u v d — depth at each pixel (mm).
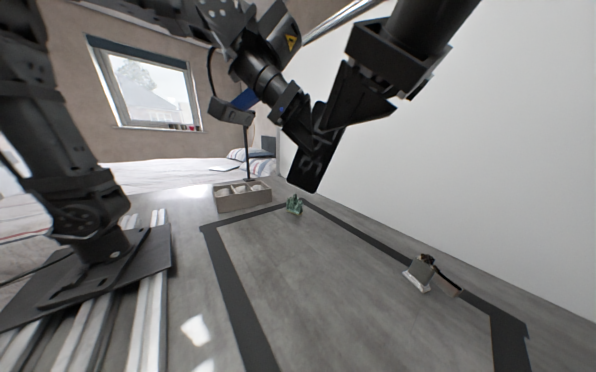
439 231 439
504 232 346
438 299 306
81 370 168
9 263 609
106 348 206
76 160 219
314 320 255
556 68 263
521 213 323
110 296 241
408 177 470
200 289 289
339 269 357
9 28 170
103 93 2199
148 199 608
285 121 279
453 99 363
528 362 224
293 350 218
